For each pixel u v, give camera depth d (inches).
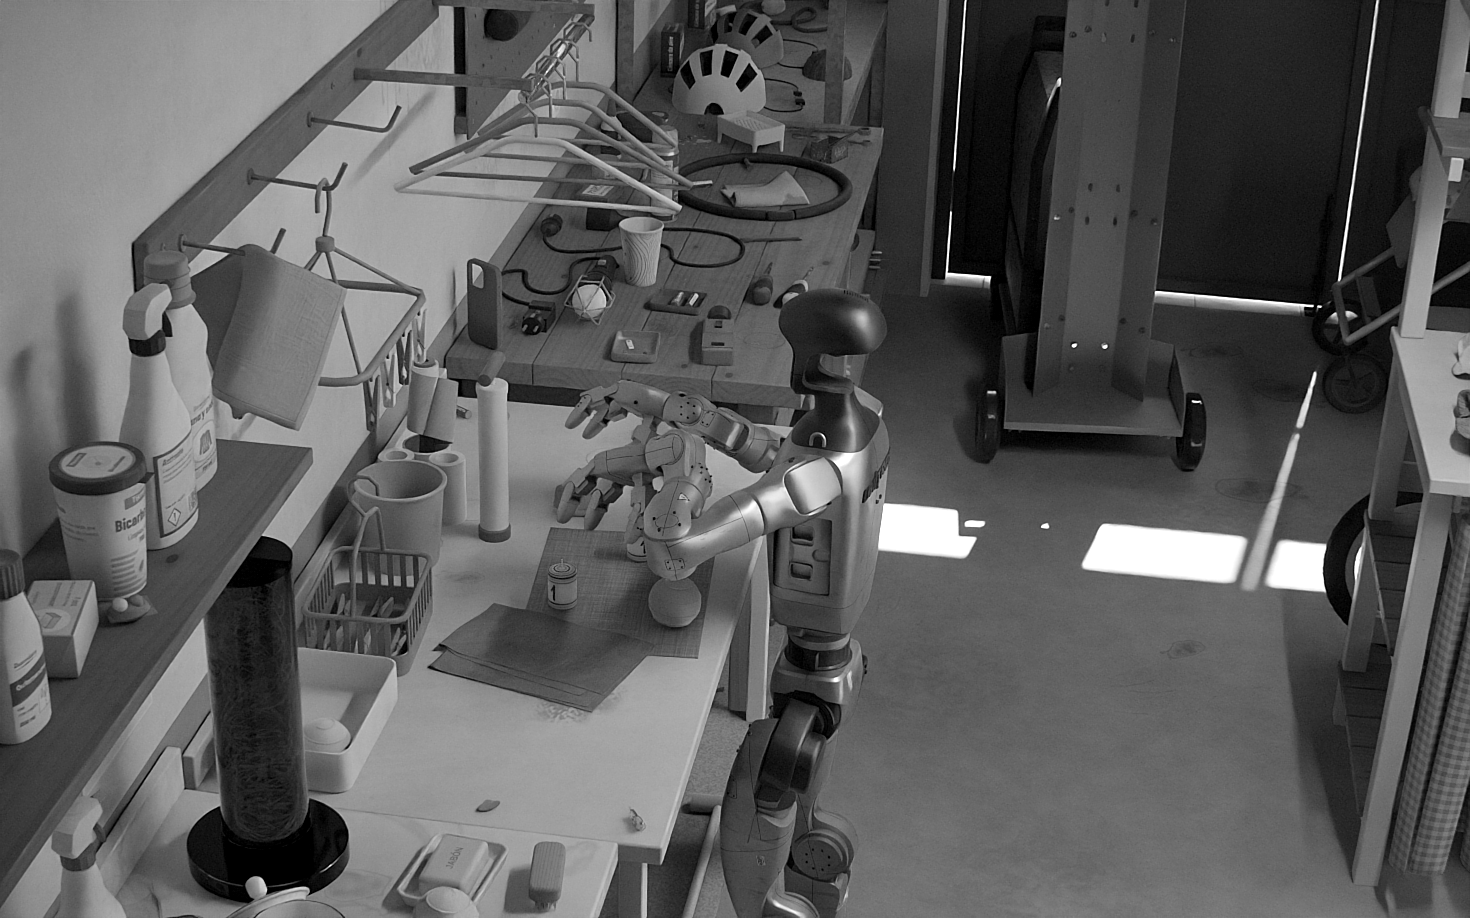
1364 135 249.44
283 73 116.53
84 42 91.90
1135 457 224.07
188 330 93.44
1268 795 172.68
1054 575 202.57
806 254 172.20
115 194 96.82
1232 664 189.73
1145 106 213.17
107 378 98.01
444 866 102.63
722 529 117.55
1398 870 156.88
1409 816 155.37
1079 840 167.11
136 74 97.64
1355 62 246.06
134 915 100.74
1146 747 178.32
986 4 250.68
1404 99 247.86
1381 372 231.61
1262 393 238.46
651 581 131.37
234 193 109.03
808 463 120.42
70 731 79.76
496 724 117.81
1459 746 152.56
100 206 95.38
